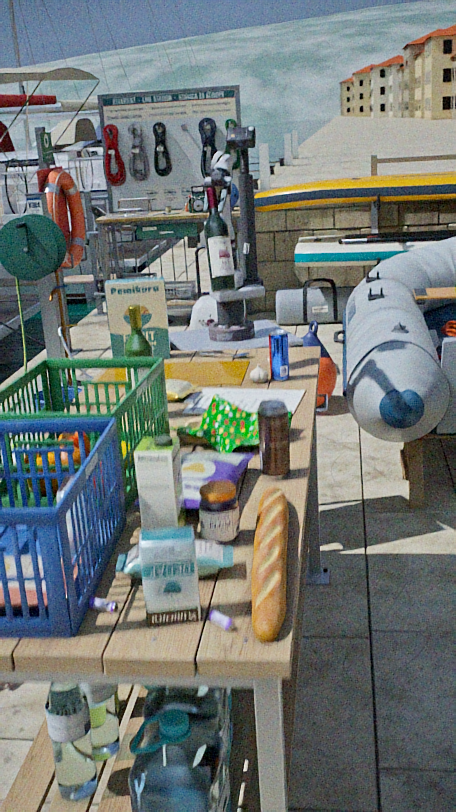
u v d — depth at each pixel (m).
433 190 6.116
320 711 2.419
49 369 2.088
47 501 1.749
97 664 1.285
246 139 2.958
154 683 1.320
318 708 2.432
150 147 6.986
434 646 2.678
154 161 6.979
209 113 6.844
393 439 3.281
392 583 3.046
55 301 5.412
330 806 2.086
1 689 2.603
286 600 1.392
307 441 2.060
